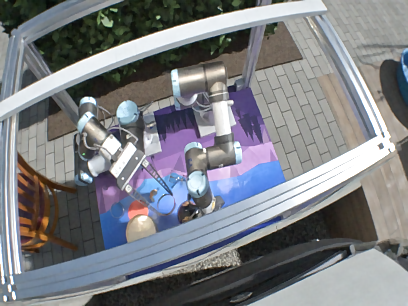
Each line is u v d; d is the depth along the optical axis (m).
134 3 1.396
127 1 1.394
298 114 1.929
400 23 2.427
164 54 1.848
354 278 0.846
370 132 0.437
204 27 0.470
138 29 1.672
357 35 2.270
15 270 0.342
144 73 2.042
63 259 1.561
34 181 1.210
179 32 0.466
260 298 0.979
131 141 0.859
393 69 2.136
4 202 0.369
